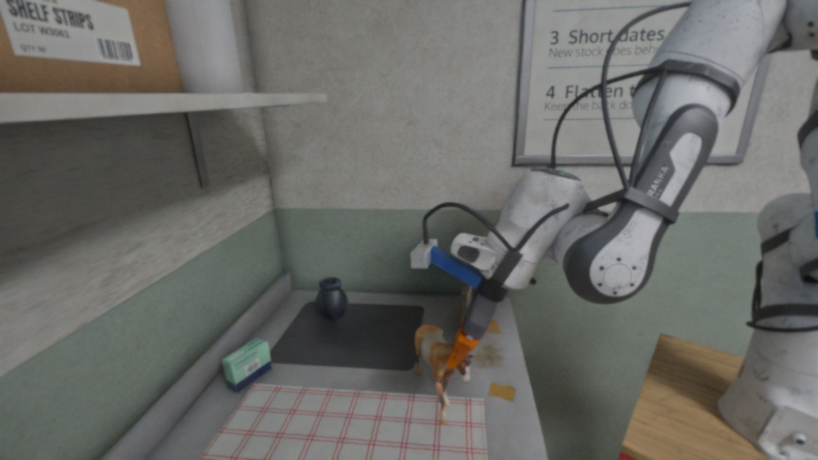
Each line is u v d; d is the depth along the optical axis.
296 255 1.207
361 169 1.093
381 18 0.959
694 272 1.083
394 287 1.206
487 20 0.934
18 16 0.288
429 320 1.032
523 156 1.018
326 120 1.058
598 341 1.189
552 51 0.931
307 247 1.194
